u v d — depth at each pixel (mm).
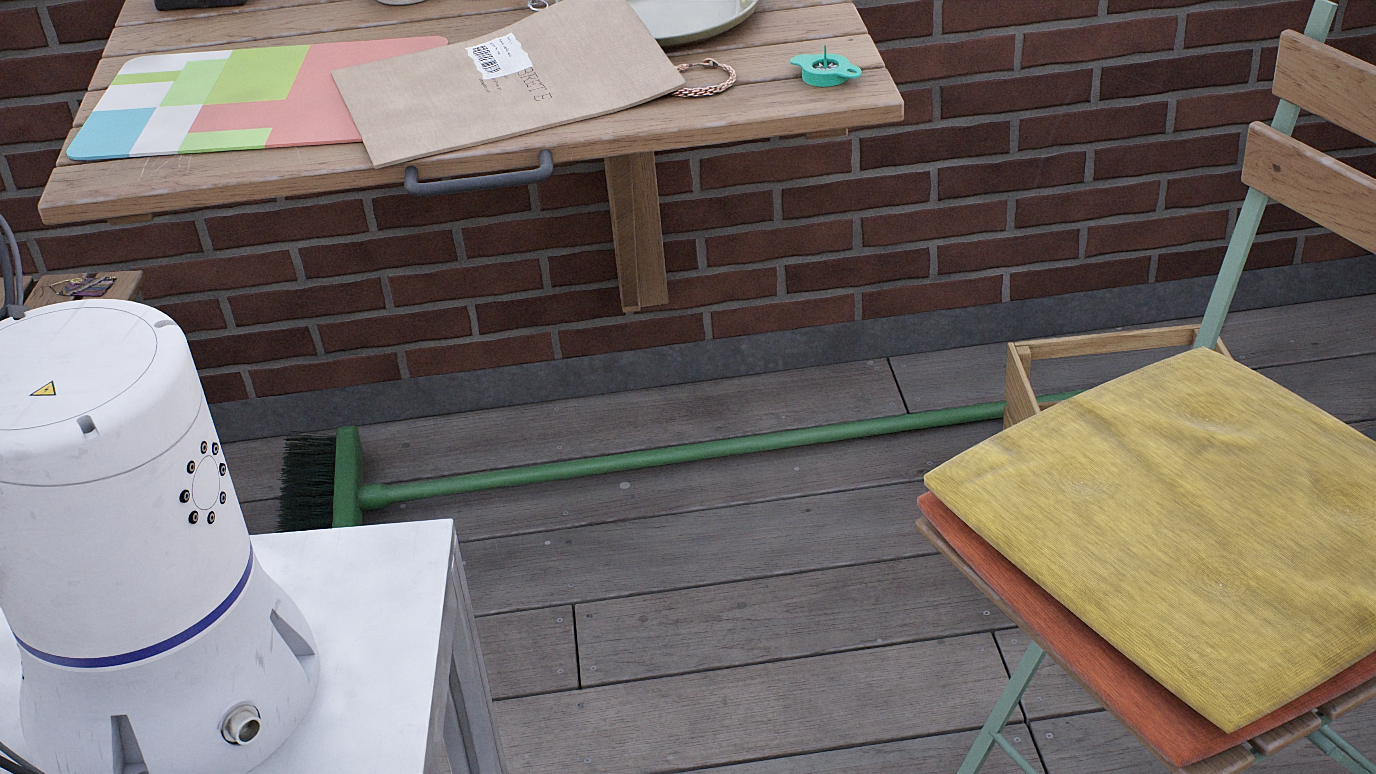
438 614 1164
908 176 2215
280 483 2249
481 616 2011
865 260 2287
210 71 1590
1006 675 1860
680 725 1834
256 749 1054
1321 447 1304
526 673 1917
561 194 2166
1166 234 2324
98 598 957
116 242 2127
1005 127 2188
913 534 2067
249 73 1580
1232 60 2169
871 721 1818
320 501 2119
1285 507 1248
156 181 1417
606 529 2119
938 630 1926
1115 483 1288
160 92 1559
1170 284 2375
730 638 1941
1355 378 2264
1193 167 2262
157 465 937
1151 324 2407
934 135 2182
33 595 957
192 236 2136
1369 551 1204
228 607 1024
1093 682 1197
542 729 1844
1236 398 1365
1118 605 1183
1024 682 1634
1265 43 2160
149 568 961
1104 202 2278
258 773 1054
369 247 2178
